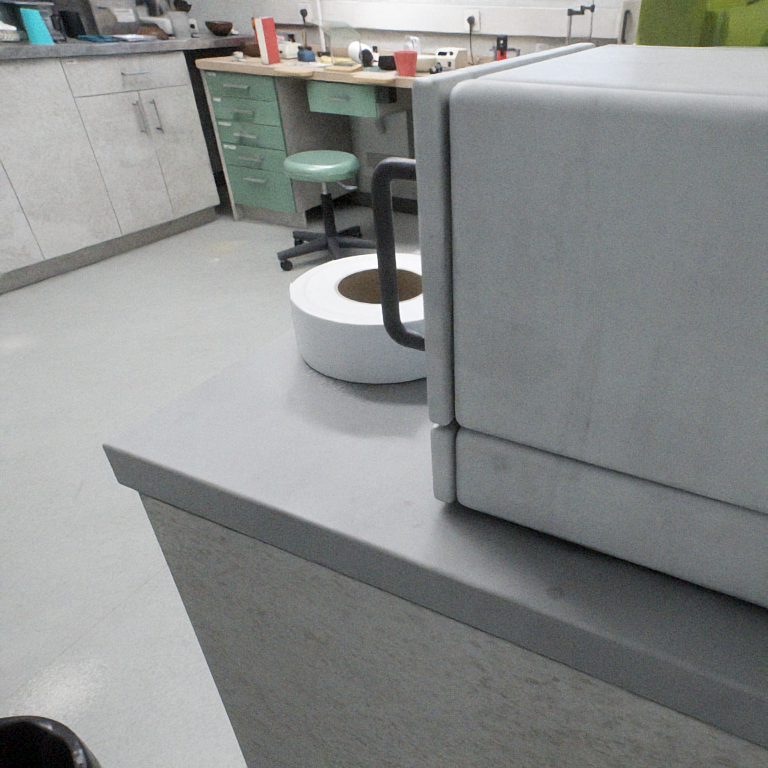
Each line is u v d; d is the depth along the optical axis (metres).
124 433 0.445
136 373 2.254
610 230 0.247
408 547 0.357
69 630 1.363
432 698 0.420
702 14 2.623
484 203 0.264
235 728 0.625
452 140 0.257
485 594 0.335
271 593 0.442
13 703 1.232
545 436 0.315
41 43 2.672
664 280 0.248
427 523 0.373
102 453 1.870
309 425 0.455
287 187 3.441
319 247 3.110
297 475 0.409
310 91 3.076
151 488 0.437
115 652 1.318
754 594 0.310
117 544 1.569
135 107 3.072
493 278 0.281
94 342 2.443
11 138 2.645
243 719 0.602
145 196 3.224
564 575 0.341
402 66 2.827
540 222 0.258
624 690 0.327
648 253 0.245
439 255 0.287
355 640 0.425
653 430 0.286
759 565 0.300
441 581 0.346
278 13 3.537
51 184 2.816
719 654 0.301
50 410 2.054
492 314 0.291
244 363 0.529
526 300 0.279
